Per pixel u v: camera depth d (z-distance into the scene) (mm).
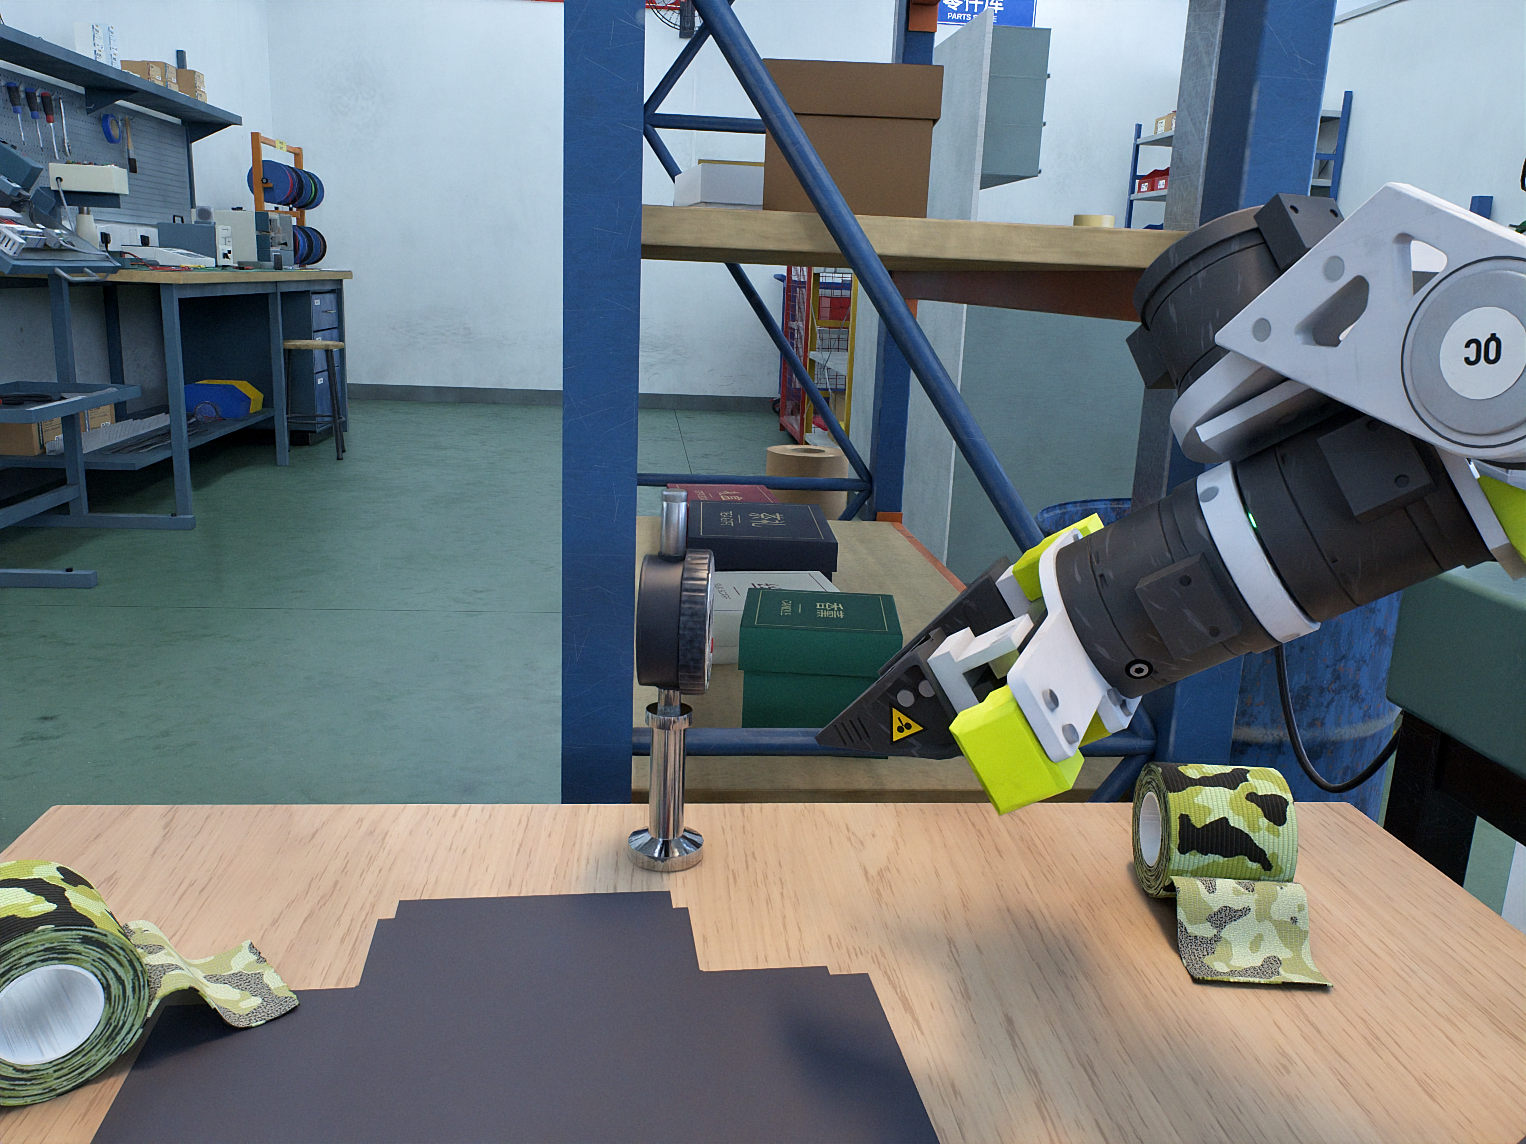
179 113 5539
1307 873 541
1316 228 360
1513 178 4856
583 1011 417
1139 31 7717
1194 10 902
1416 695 808
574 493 666
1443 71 5290
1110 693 378
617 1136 358
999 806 345
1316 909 510
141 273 3851
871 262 670
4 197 3332
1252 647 367
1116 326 3219
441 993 424
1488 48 5012
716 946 461
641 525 1567
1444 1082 400
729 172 926
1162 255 380
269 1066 382
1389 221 299
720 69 7525
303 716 2385
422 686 2582
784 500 1764
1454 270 285
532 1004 420
